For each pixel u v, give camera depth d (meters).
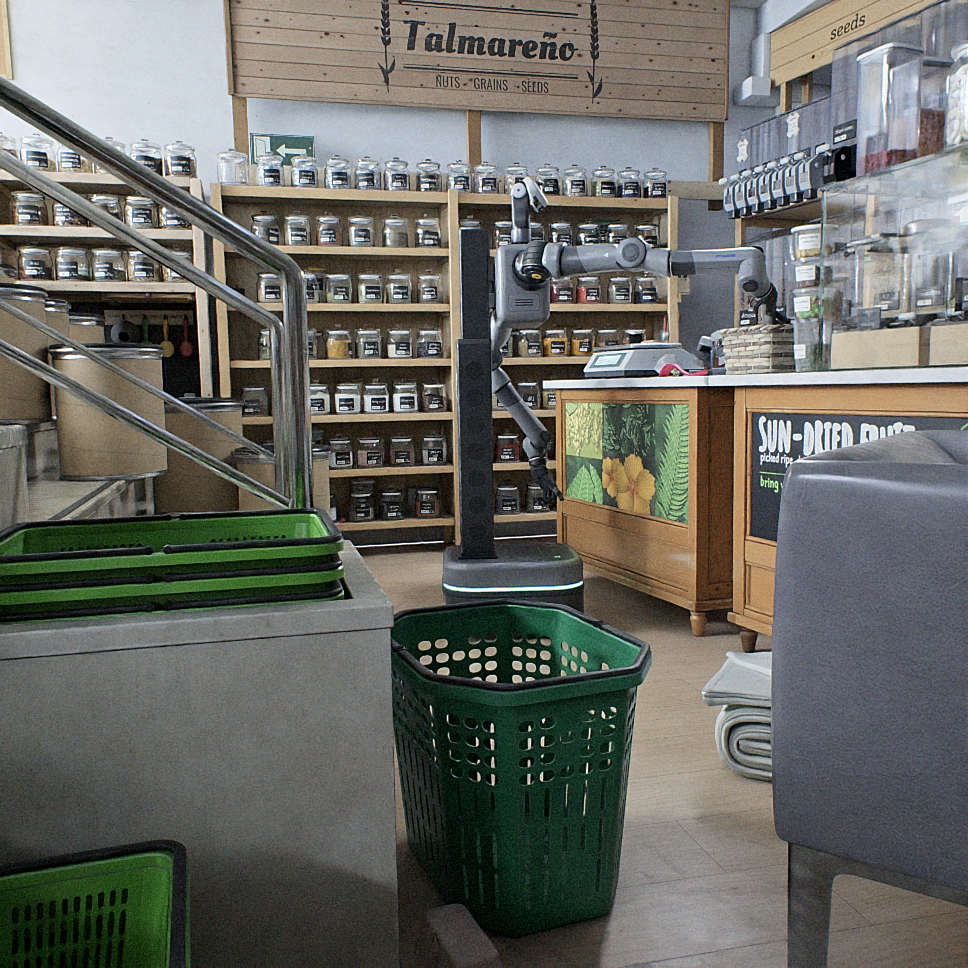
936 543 0.927
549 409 4.744
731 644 2.889
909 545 0.941
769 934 1.379
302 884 1.176
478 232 2.955
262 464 3.242
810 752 1.016
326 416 4.379
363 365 4.397
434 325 4.762
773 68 4.930
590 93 4.751
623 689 1.370
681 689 2.473
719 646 2.869
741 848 1.630
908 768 0.959
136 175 1.579
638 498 3.271
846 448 1.149
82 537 1.419
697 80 4.881
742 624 2.750
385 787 1.190
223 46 4.433
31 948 1.010
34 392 2.898
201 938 1.152
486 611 1.787
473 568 2.944
